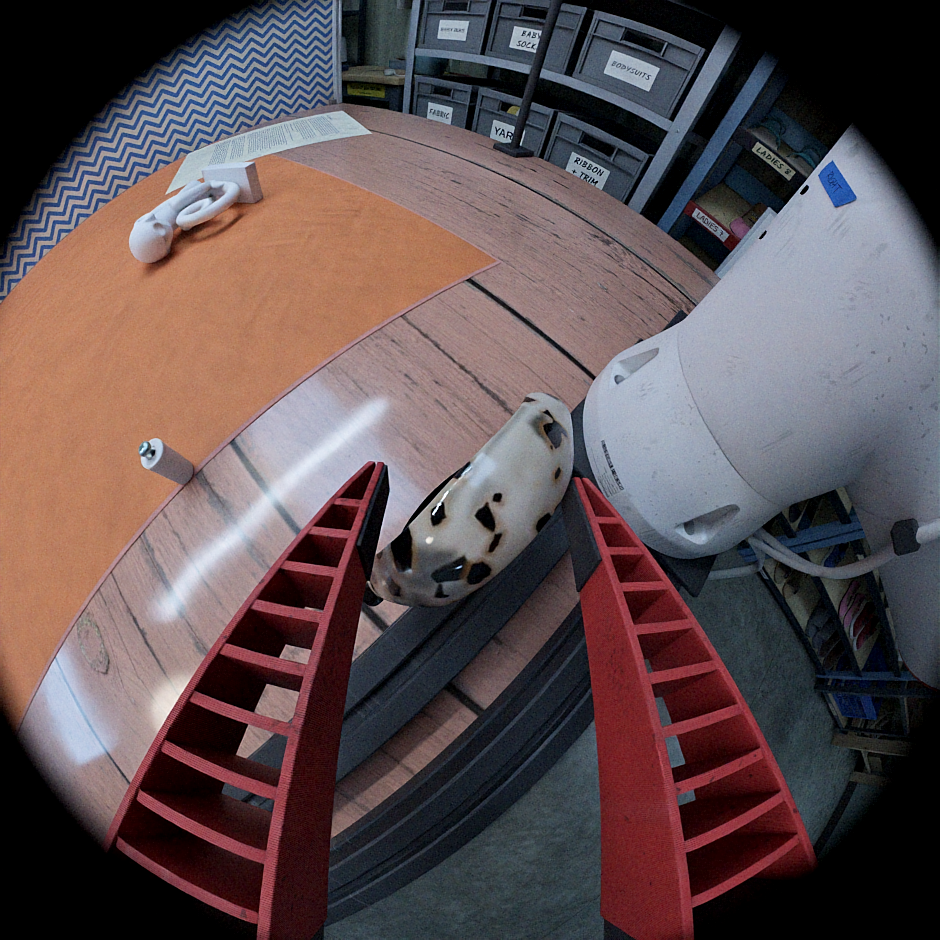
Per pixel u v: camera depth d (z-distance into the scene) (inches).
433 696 5.39
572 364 10.41
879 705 26.29
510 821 28.86
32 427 6.04
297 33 9.84
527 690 6.11
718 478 4.71
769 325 2.96
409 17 21.29
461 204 13.08
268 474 7.72
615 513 3.28
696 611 42.22
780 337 2.85
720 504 4.95
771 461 3.73
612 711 2.08
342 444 8.30
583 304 11.63
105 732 4.06
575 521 3.46
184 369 8.15
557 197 15.16
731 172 20.97
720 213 21.89
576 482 3.66
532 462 3.17
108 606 5.52
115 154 8.60
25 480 5.43
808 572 4.59
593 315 11.51
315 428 8.32
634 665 1.97
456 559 3.05
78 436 6.62
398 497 8.11
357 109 19.72
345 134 16.09
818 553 34.90
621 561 2.91
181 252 9.88
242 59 9.44
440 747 6.29
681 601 2.39
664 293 13.32
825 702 39.33
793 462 3.42
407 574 3.20
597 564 2.84
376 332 9.61
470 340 10.03
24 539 4.87
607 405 6.56
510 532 3.11
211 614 6.33
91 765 3.29
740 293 3.38
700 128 17.60
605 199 16.58
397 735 6.25
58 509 5.73
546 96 25.55
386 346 9.48
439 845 4.18
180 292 9.11
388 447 8.48
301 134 15.94
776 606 44.95
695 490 5.13
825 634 38.87
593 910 21.85
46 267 8.52
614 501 6.72
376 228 11.47
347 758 4.67
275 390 8.44
